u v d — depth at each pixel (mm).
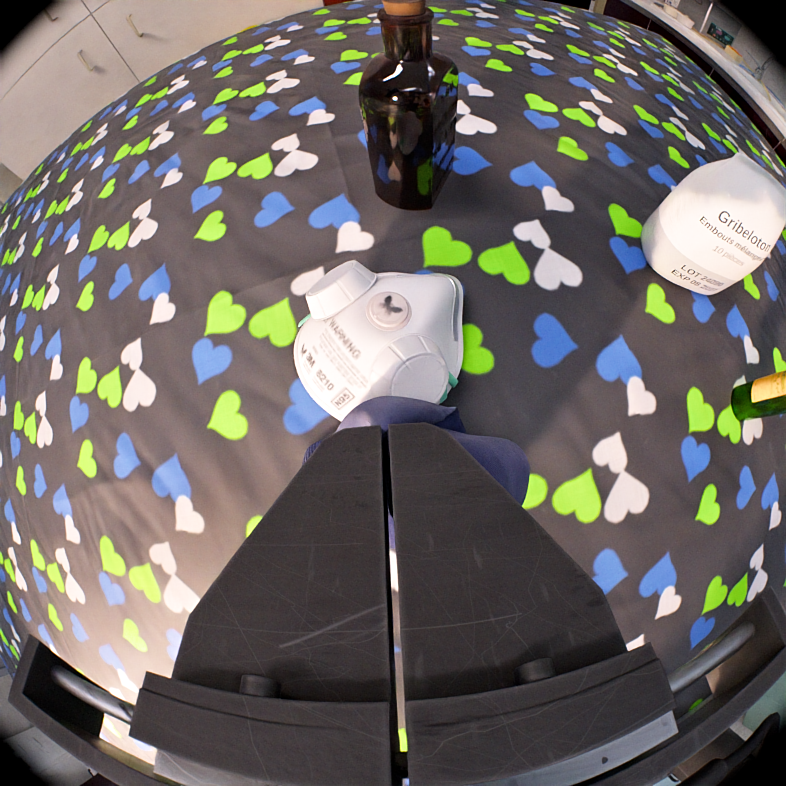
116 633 226
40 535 250
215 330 260
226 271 268
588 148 262
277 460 240
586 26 320
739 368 216
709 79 292
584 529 214
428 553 59
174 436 250
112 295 280
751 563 183
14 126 364
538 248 248
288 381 248
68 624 230
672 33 459
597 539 211
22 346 293
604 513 214
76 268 297
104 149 343
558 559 54
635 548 206
